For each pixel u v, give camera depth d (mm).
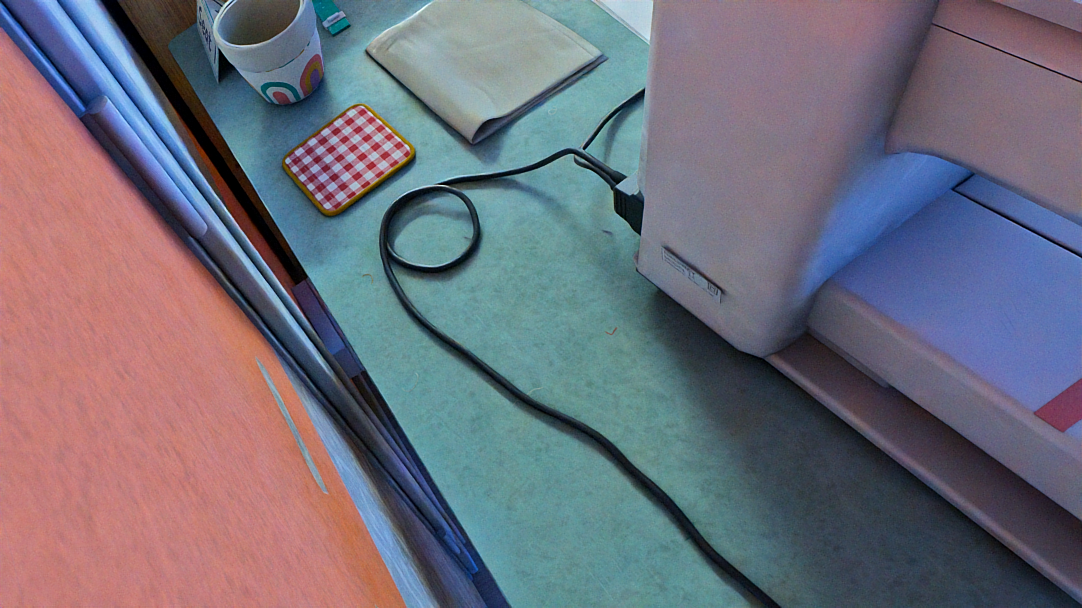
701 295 467
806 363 453
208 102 835
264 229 1554
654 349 511
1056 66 241
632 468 475
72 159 271
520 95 660
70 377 151
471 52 709
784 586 419
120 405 169
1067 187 263
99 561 119
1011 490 386
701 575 437
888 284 393
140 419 176
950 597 390
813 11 284
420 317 589
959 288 380
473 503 508
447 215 633
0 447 111
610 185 540
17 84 260
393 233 646
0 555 96
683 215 433
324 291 644
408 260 626
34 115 256
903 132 306
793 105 317
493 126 655
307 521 283
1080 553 365
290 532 248
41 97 284
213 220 437
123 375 183
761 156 351
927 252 394
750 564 430
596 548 465
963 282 380
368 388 1337
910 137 305
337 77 772
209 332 324
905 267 394
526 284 573
